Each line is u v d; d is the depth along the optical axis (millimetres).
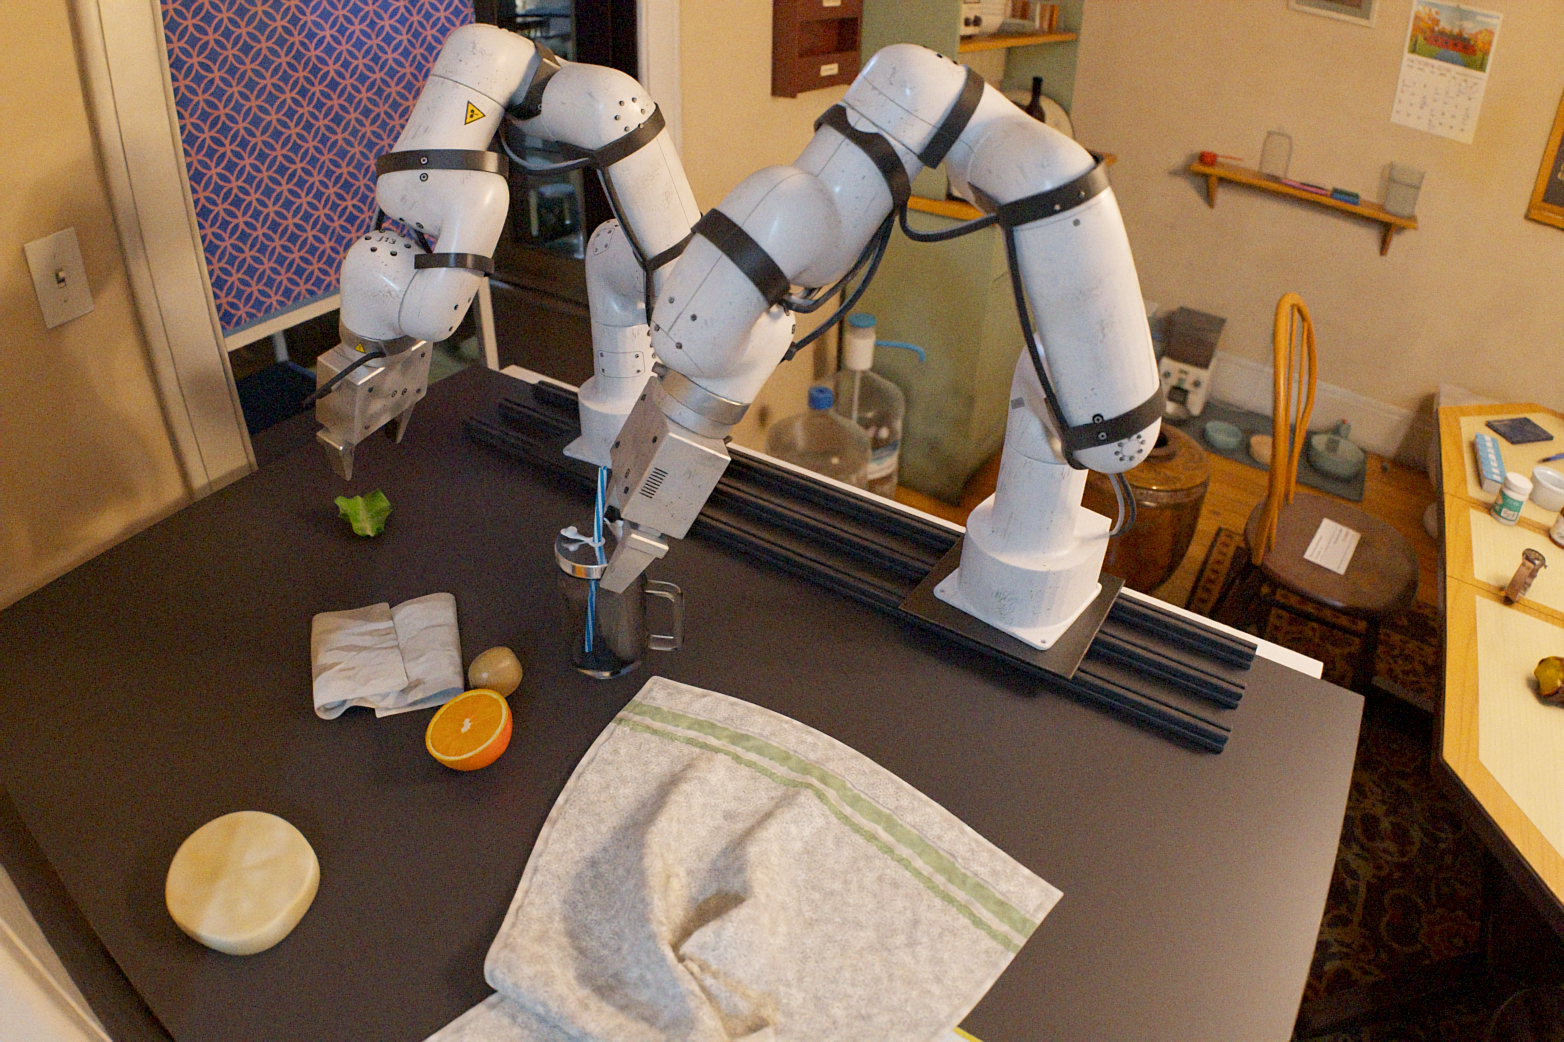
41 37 841
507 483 1133
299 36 1444
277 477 1142
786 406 2629
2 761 720
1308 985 1437
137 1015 952
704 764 751
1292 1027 551
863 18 2226
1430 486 2912
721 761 761
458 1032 559
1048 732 801
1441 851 1649
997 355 2633
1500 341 2653
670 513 743
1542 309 2514
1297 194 2742
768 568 998
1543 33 2158
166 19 1236
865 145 624
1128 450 680
